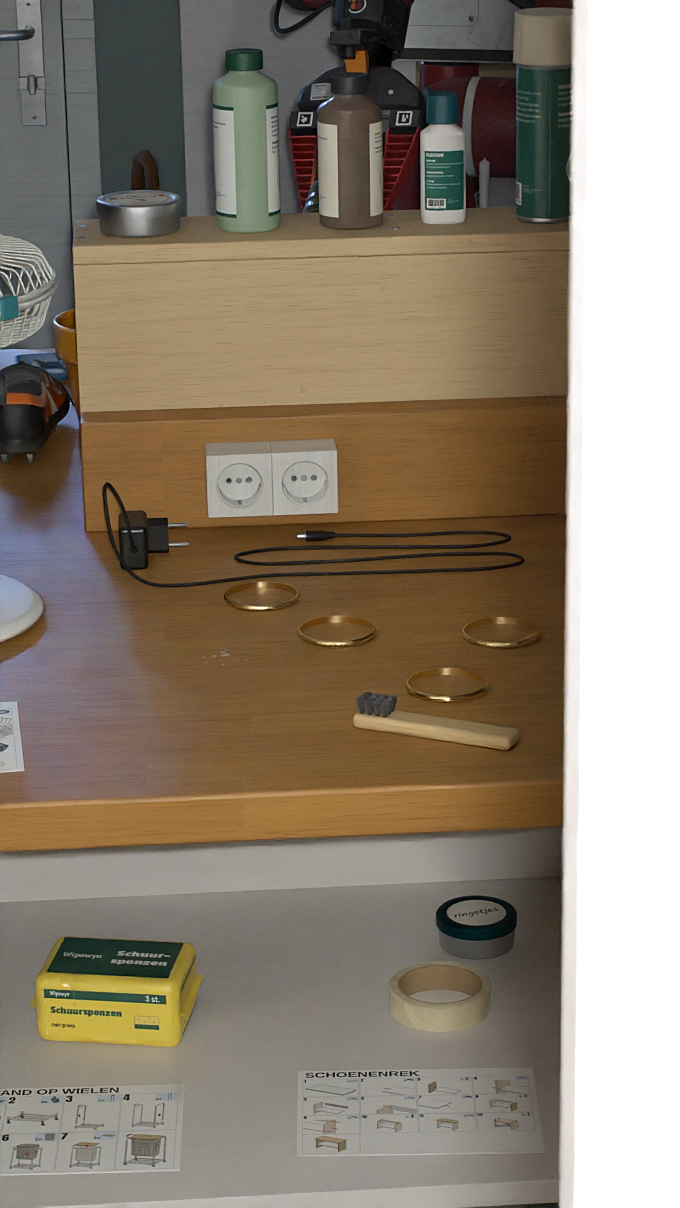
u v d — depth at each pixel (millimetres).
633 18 368
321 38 4922
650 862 407
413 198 3937
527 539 2695
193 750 2207
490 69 4801
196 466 2720
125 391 2738
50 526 2755
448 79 3876
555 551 2660
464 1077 2528
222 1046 2591
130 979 2572
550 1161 2391
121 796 2123
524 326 2748
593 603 394
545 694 2310
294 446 2697
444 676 2352
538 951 2765
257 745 2214
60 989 2577
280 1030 2618
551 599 2531
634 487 389
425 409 2725
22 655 2414
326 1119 2461
